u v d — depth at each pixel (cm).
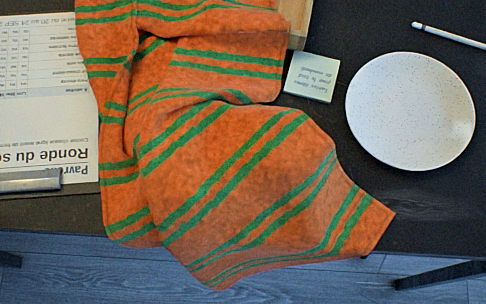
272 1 88.8
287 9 88.9
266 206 74.9
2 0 89.5
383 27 89.5
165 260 149.4
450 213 79.7
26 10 89.0
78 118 82.8
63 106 83.4
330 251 77.5
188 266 82.7
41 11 89.0
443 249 78.0
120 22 86.6
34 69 85.3
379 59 85.1
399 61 85.5
